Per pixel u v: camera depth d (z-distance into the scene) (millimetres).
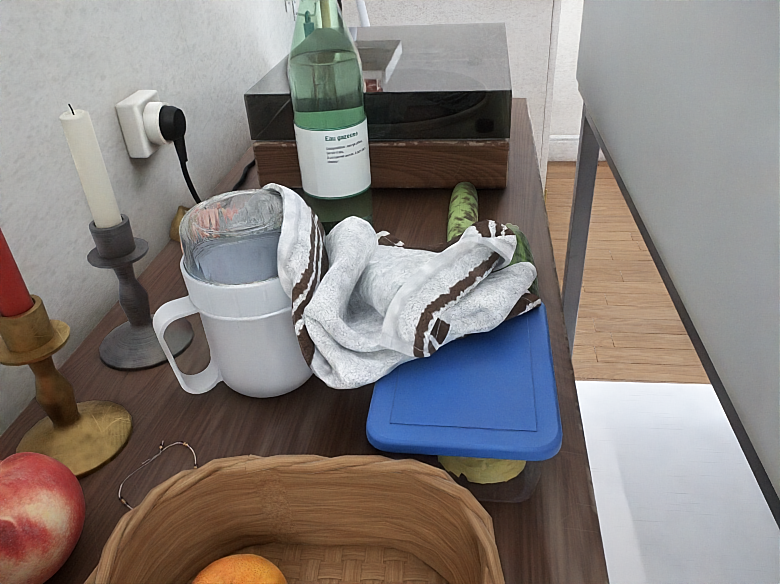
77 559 421
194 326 639
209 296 471
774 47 396
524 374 447
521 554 408
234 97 1047
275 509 402
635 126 720
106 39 688
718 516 1159
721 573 1067
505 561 404
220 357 515
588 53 1009
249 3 1103
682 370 1839
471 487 454
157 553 376
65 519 388
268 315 478
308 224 479
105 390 563
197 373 577
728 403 496
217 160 987
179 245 786
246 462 389
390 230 791
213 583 347
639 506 1186
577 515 430
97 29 672
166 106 729
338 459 383
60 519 384
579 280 1302
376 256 568
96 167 515
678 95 575
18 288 429
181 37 858
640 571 1077
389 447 404
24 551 367
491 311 462
